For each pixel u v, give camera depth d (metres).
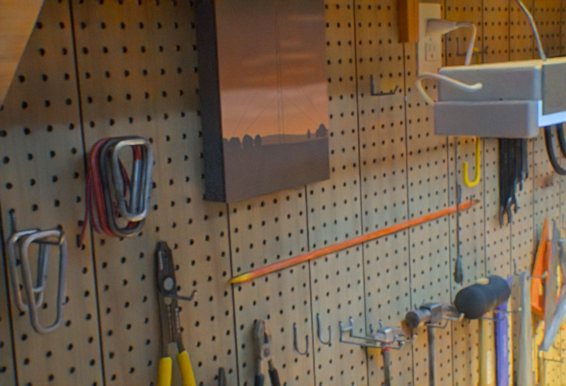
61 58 0.857
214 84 0.981
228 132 0.992
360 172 1.259
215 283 1.044
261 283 1.108
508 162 1.571
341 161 1.221
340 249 1.234
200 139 1.008
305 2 1.079
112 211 0.856
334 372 1.242
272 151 1.053
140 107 0.937
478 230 1.547
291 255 1.150
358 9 1.228
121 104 0.917
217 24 0.966
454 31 1.435
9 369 0.837
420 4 1.341
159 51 0.952
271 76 1.041
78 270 0.890
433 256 1.433
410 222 1.343
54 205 0.862
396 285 1.353
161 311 0.966
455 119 0.976
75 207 0.881
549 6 1.705
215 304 1.046
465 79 0.973
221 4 0.968
